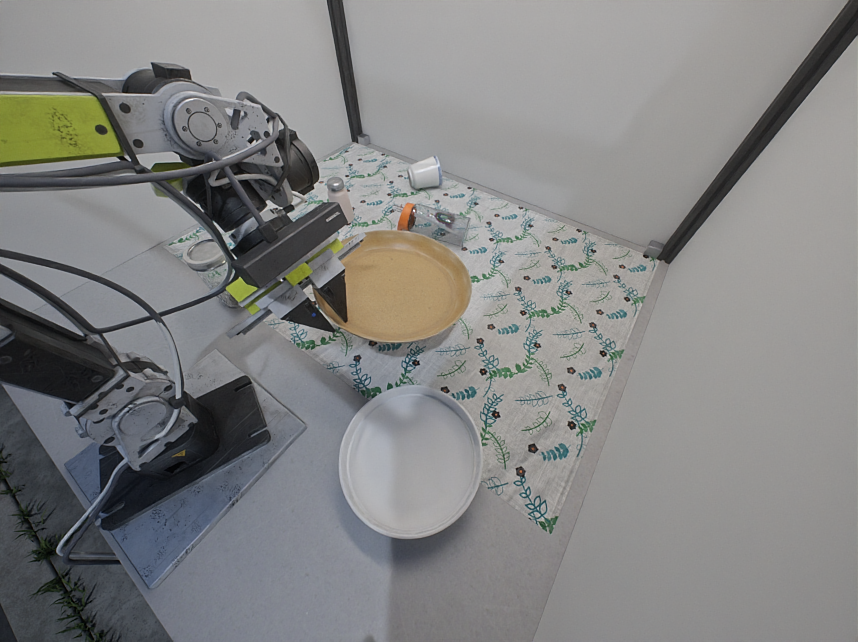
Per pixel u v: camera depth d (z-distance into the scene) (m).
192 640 0.365
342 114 1.019
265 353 0.593
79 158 0.230
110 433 0.345
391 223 0.830
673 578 0.217
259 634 0.369
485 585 0.398
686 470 0.268
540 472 0.476
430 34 0.758
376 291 0.501
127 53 0.586
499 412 0.531
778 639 0.141
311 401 0.538
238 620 0.376
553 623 0.344
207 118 0.274
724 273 0.416
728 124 0.568
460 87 0.797
